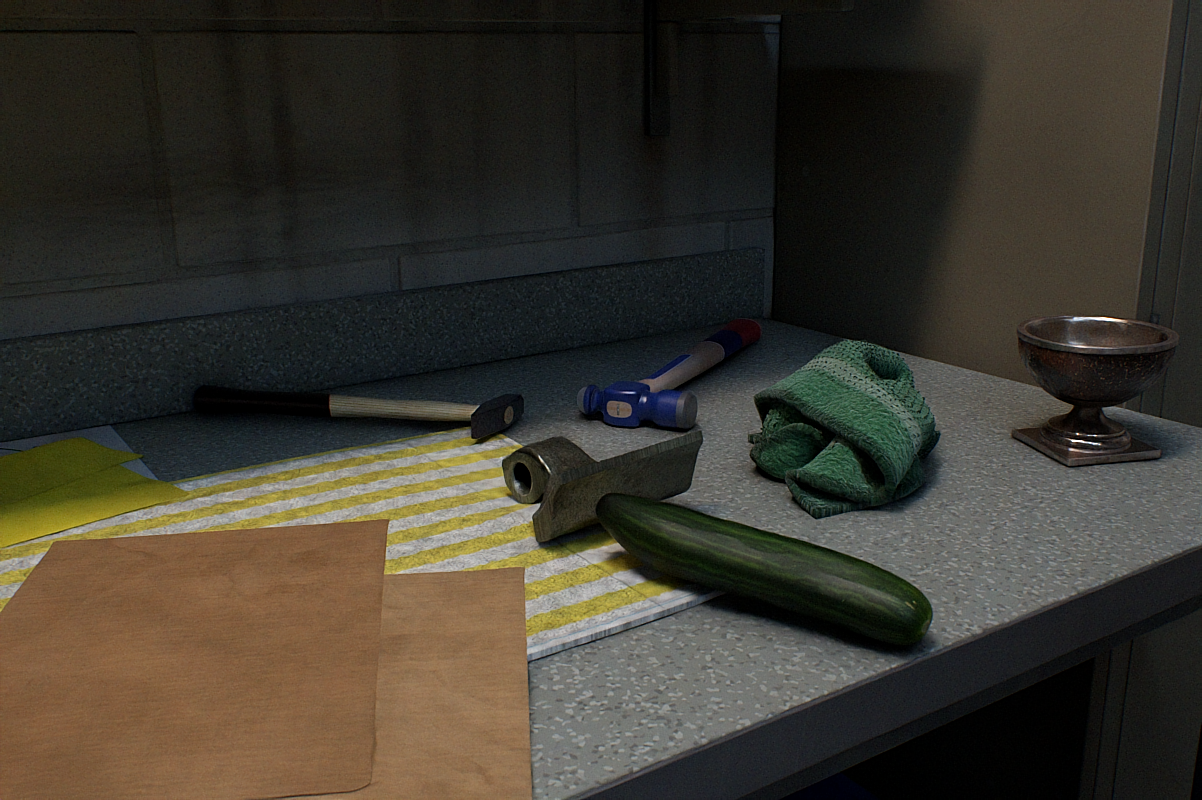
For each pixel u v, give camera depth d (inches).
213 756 19.50
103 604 25.14
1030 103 41.35
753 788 21.00
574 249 48.07
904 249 47.34
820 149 50.33
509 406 37.03
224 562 27.21
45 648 23.27
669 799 19.88
